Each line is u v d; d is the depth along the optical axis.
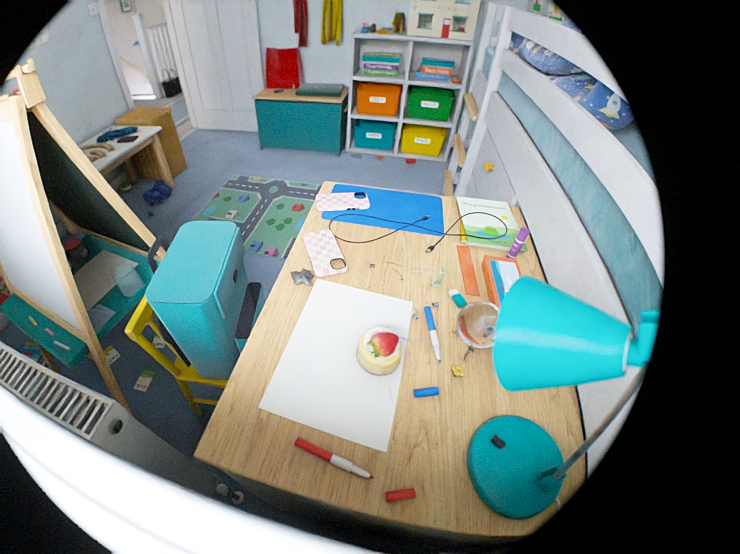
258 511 0.873
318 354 0.551
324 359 0.544
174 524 0.157
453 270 0.692
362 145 2.599
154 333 1.358
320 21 2.277
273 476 0.413
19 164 0.566
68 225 1.850
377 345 0.492
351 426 0.460
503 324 0.270
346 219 0.836
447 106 2.193
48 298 0.815
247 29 2.364
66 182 0.809
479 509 0.366
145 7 4.204
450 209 0.863
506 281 0.625
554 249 0.595
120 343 1.320
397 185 2.211
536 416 0.451
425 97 2.196
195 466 0.685
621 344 0.209
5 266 0.898
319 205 0.868
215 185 2.285
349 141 2.576
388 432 0.451
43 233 0.631
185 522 0.158
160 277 0.648
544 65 0.734
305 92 2.324
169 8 2.388
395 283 0.669
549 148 0.705
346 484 0.403
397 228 0.802
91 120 1.942
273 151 2.679
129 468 0.180
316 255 0.724
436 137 2.371
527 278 0.293
